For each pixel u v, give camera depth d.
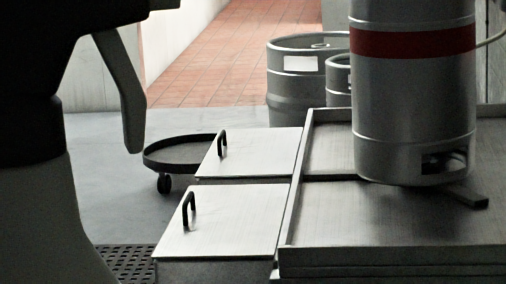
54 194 0.363
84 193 3.960
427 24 1.739
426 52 1.752
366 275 1.513
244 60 6.538
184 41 7.069
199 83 5.904
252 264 1.581
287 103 3.492
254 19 8.299
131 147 0.373
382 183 1.843
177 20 6.829
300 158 1.971
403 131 1.794
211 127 4.872
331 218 1.722
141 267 3.165
